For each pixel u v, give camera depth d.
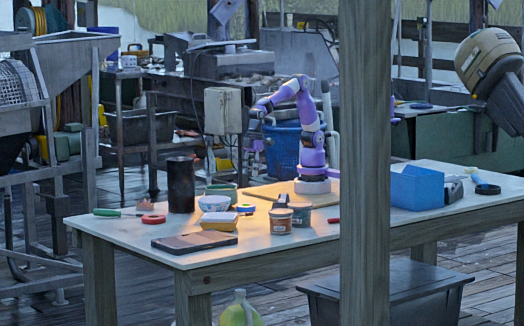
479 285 6.091
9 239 6.377
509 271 6.345
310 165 4.326
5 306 5.825
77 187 8.841
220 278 3.517
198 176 8.114
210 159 8.145
